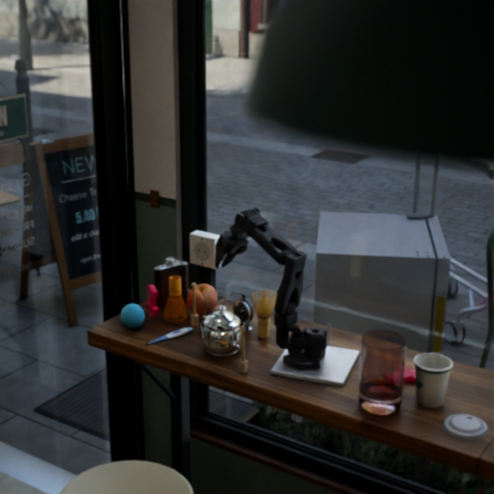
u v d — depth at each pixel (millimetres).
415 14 314
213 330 2017
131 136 2483
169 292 2296
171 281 2195
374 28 322
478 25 302
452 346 4277
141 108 2429
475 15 303
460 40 302
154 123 2417
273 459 2509
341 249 3024
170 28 2298
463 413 1804
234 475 2617
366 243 3084
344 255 2982
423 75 306
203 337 2043
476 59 298
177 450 2507
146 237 2552
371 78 318
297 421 2704
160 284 2268
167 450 2753
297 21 358
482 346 4278
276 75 362
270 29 380
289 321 1984
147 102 2411
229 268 5263
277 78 361
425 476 2632
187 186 2439
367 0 330
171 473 2107
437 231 3213
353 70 323
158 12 2306
